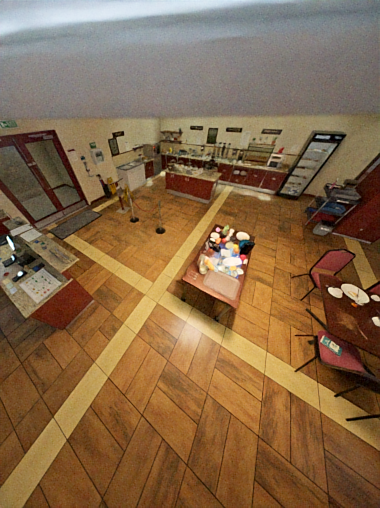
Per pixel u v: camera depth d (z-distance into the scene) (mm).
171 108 430
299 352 2035
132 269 3114
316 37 320
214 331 2241
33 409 1697
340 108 396
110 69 394
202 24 417
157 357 2024
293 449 1470
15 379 1888
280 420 1605
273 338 2161
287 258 3253
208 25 417
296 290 2701
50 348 2123
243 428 1570
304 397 1726
